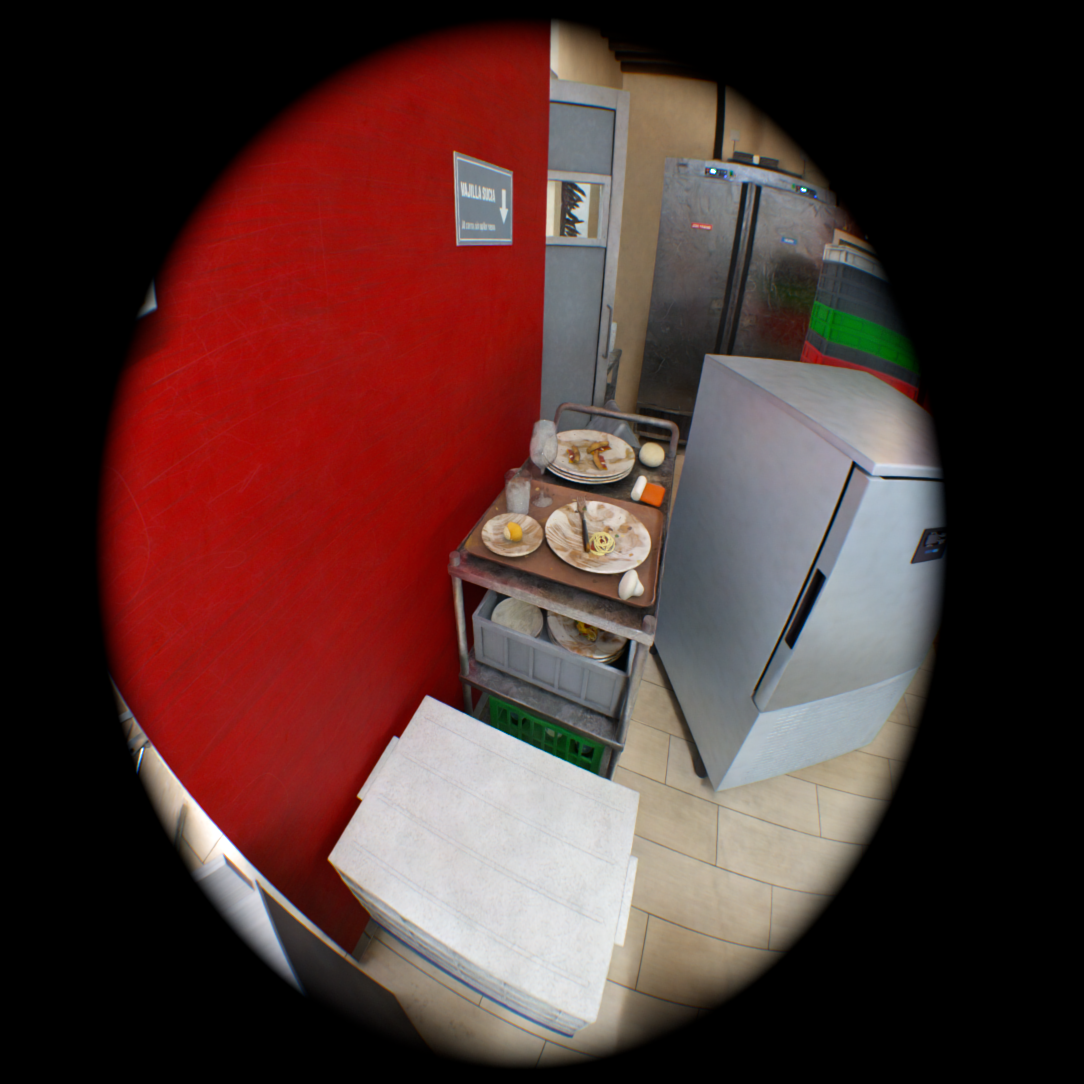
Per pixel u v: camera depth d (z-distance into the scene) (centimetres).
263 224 42.1
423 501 90.7
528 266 121.0
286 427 52.8
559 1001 57.0
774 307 270.9
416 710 106.8
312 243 49.7
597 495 109.7
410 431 80.9
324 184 48.7
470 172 79.9
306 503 59.0
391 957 99.4
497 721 128.8
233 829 53.3
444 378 89.1
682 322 303.9
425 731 95.1
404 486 82.6
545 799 83.7
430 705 100.6
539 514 105.1
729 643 118.8
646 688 171.4
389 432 74.7
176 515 40.1
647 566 89.3
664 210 272.7
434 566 101.4
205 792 47.9
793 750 120.7
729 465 115.6
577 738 114.7
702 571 133.9
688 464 140.4
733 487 114.2
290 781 64.7
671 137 301.7
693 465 136.9
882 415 90.4
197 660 45.3
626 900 68.9
